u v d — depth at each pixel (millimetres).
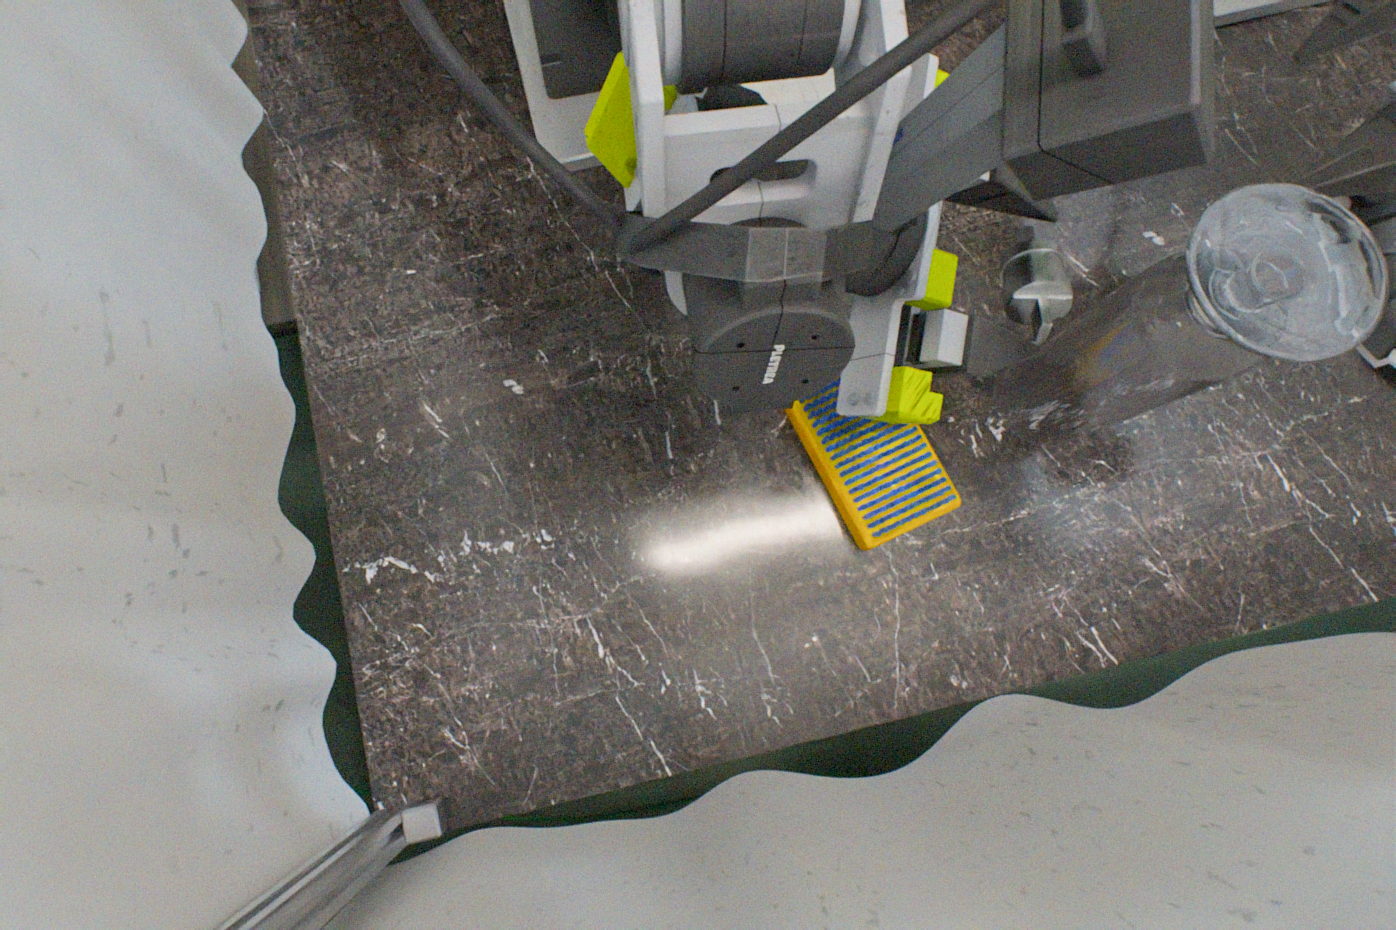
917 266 323
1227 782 250
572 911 305
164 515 327
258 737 370
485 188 513
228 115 499
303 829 371
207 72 468
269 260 975
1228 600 448
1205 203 499
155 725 286
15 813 224
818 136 242
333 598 1184
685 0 223
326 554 1198
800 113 239
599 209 273
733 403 287
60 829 242
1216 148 507
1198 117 190
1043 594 451
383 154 520
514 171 515
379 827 388
